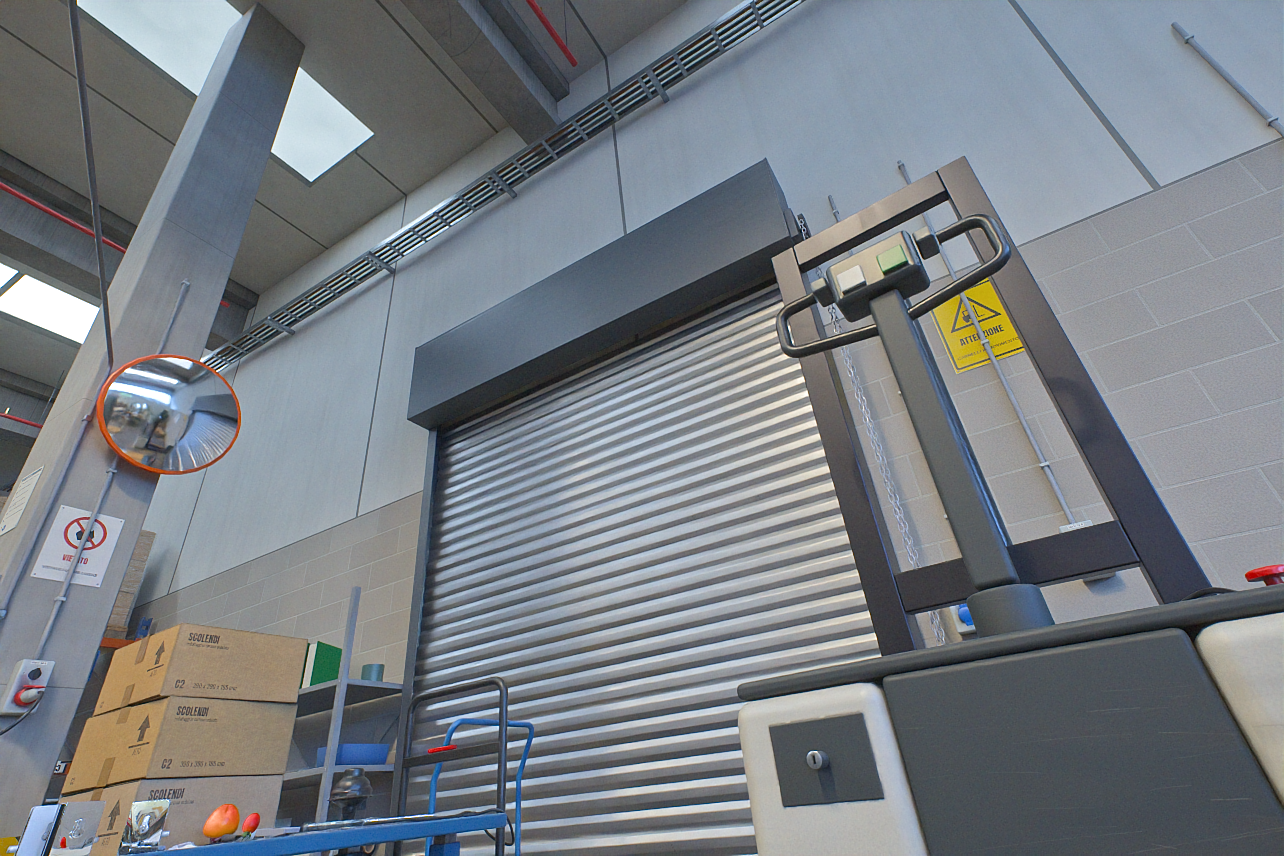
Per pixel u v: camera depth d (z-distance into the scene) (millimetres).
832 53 3998
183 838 1699
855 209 3398
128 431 2957
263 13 4907
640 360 3756
